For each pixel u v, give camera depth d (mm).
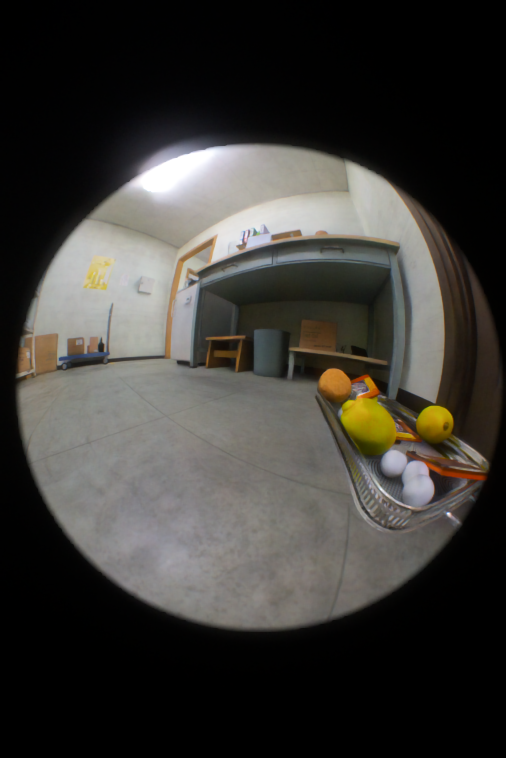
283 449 175
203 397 355
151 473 100
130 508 56
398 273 296
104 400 228
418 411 290
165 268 1720
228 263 682
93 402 201
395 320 385
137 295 1494
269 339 737
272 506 92
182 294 1065
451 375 143
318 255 454
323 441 194
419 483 52
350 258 390
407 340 397
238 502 94
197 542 52
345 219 589
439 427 103
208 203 793
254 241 583
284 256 528
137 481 84
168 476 104
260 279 732
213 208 912
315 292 808
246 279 739
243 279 739
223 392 418
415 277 230
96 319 1014
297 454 165
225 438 189
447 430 89
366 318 835
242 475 126
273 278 707
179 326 1134
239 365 887
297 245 483
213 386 480
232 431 210
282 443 189
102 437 117
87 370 646
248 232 920
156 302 1862
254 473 130
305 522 75
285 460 153
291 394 459
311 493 104
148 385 412
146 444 140
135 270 1254
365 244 329
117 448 112
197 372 778
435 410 121
